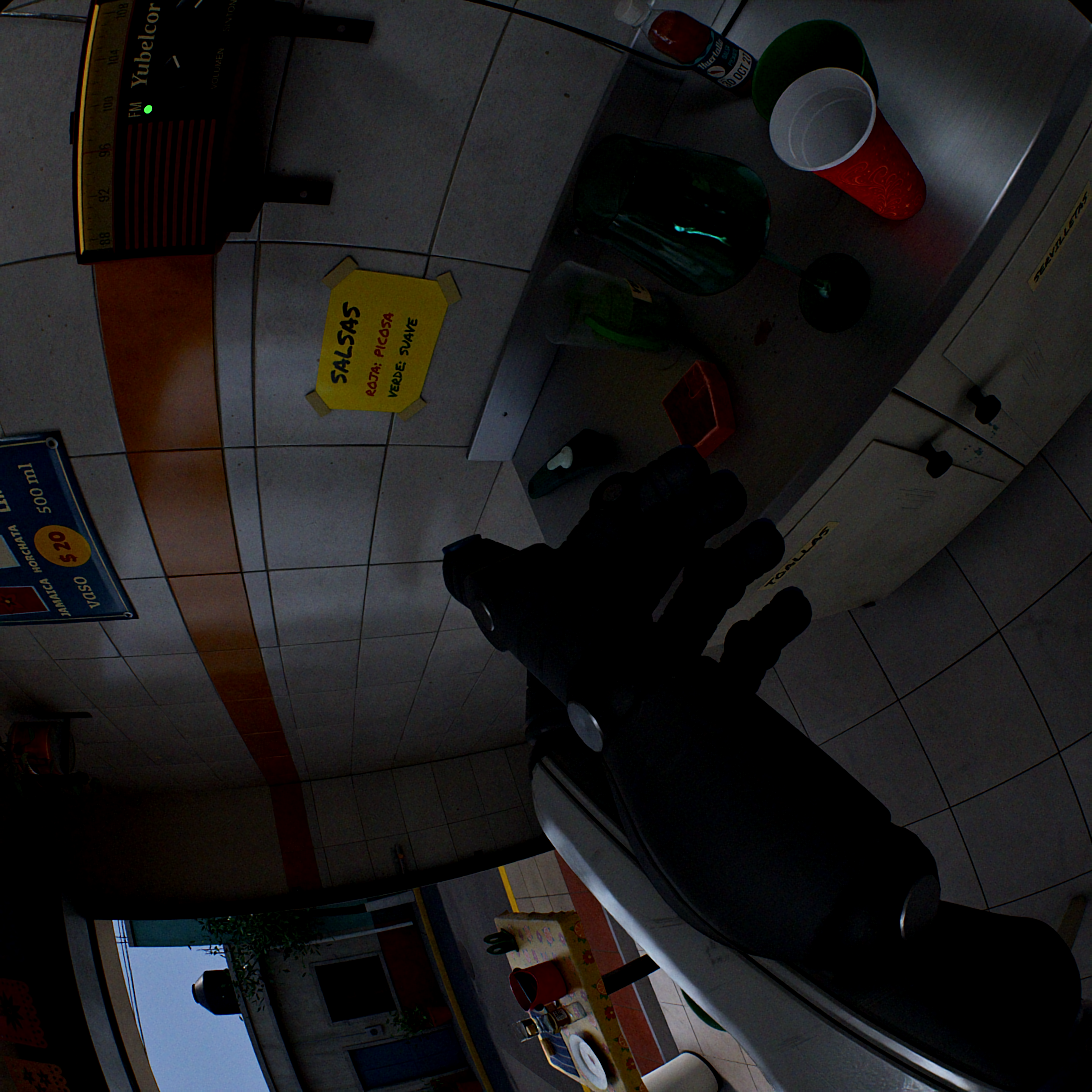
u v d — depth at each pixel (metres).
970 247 0.210
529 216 0.523
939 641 0.958
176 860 1.609
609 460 0.601
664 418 0.509
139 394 0.507
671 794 0.080
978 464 0.553
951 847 0.855
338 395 0.642
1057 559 0.688
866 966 0.053
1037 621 0.731
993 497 0.739
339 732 1.676
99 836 1.487
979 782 0.822
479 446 0.795
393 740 1.925
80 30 0.140
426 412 0.724
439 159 0.433
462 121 0.403
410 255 0.519
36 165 0.226
